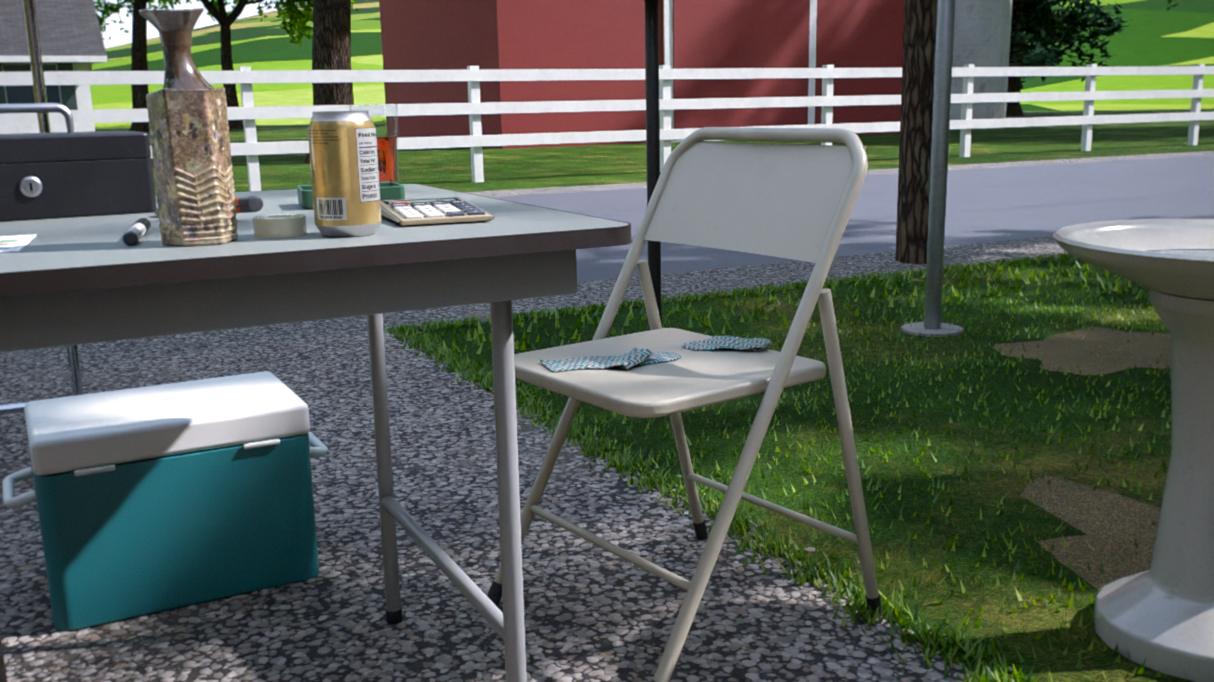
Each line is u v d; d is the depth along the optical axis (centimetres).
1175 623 165.2
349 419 305.4
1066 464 257.0
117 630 183.8
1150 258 146.4
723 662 169.5
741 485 158.3
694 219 188.4
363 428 296.6
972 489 241.9
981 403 309.2
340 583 200.3
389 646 176.6
